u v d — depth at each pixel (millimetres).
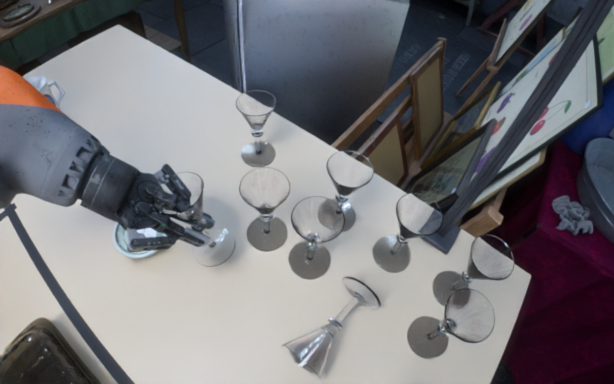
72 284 452
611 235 603
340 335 449
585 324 710
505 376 1100
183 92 736
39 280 447
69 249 486
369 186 611
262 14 1076
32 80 602
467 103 1563
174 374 396
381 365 425
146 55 826
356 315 468
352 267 514
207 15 2590
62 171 318
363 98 1312
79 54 826
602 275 586
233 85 1362
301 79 1282
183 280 479
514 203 927
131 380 383
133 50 840
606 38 532
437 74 1285
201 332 435
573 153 792
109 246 498
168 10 2640
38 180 308
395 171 1188
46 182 313
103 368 386
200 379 397
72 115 674
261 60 1233
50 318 415
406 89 2128
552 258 670
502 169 615
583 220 613
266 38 1152
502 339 450
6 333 388
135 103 706
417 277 509
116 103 704
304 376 411
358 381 411
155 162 609
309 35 1121
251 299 472
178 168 604
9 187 292
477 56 2536
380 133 1051
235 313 457
